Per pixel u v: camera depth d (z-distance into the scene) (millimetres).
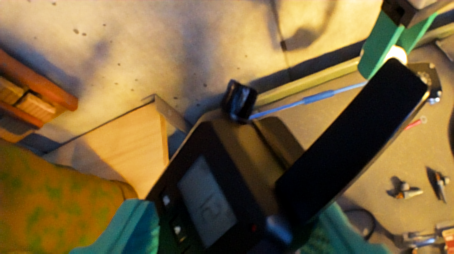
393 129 54
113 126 484
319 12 359
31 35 281
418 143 326
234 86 94
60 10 267
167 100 485
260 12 344
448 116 316
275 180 79
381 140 55
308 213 66
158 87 446
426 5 149
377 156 58
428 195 295
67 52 326
